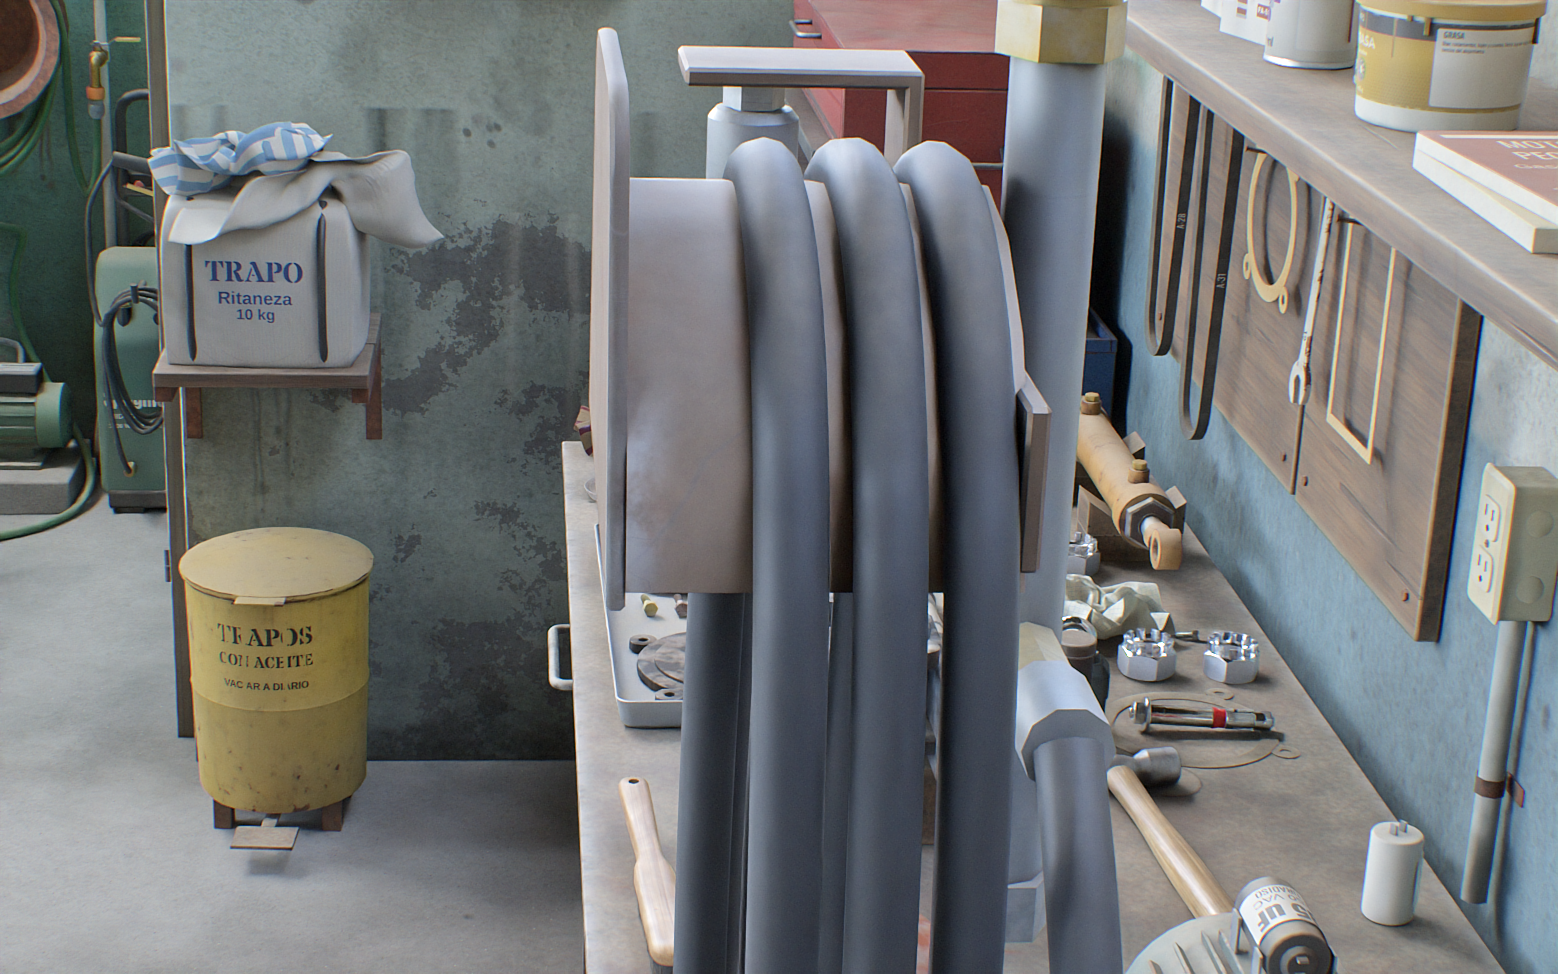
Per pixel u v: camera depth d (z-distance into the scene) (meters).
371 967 3.437
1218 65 1.836
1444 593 2.022
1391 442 2.083
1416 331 2.026
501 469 3.895
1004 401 0.514
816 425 0.509
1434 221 1.379
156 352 4.967
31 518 5.031
